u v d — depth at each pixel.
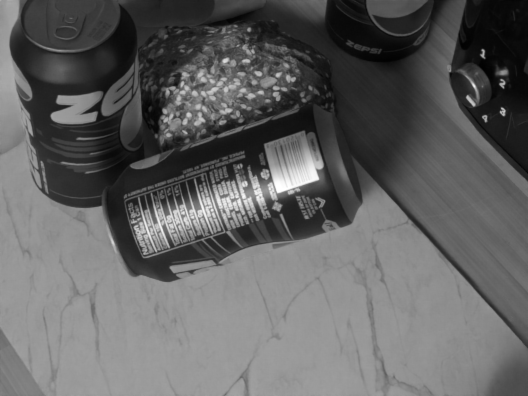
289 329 0.670
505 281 0.697
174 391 0.647
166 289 0.682
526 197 0.731
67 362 0.654
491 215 0.723
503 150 0.731
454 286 0.689
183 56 0.734
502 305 0.688
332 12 0.770
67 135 0.653
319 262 0.695
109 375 0.651
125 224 0.643
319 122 0.634
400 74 0.783
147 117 0.732
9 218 0.706
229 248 0.644
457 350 0.666
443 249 0.708
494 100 0.718
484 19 0.695
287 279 0.688
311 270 0.692
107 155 0.672
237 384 0.650
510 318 0.683
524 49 0.673
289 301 0.680
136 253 0.646
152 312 0.673
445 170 0.740
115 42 0.628
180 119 0.712
